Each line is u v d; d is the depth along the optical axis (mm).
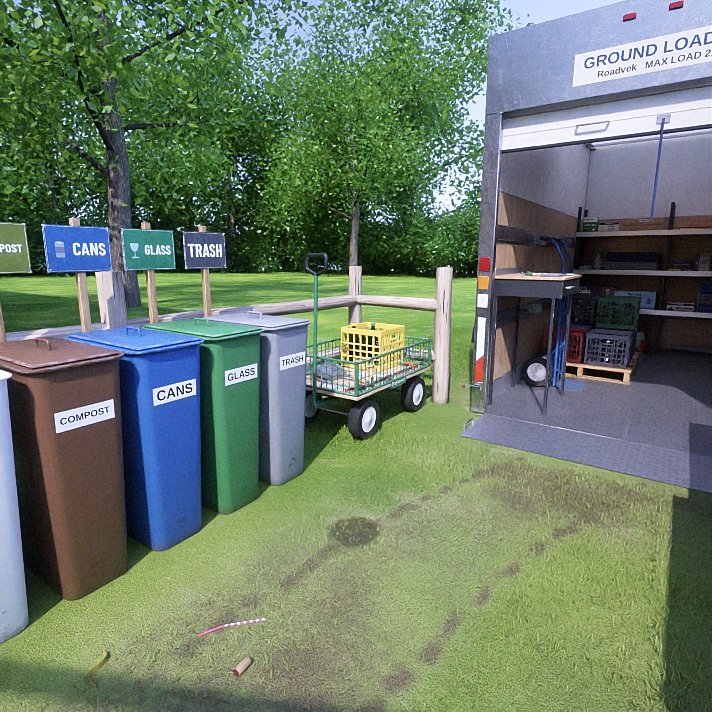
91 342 1686
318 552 1723
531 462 2475
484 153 2935
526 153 3521
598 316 4463
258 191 28926
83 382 1392
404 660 1264
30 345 1565
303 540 1795
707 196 4971
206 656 1275
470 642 1323
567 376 4187
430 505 2048
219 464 1911
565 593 1515
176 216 28022
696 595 1507
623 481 2252
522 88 2750
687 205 5080
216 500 1969
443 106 23672
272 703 1142
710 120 2351
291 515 1968
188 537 1807
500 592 1515
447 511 2000
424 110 23738
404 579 1580
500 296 3384
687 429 2921
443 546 1759
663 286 4978
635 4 2388
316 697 1158
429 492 2156
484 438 2783
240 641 1325
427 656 1276
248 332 1909
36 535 1512
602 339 4144
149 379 1570
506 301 3514
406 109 25448
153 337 1720
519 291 3136
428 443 2724
